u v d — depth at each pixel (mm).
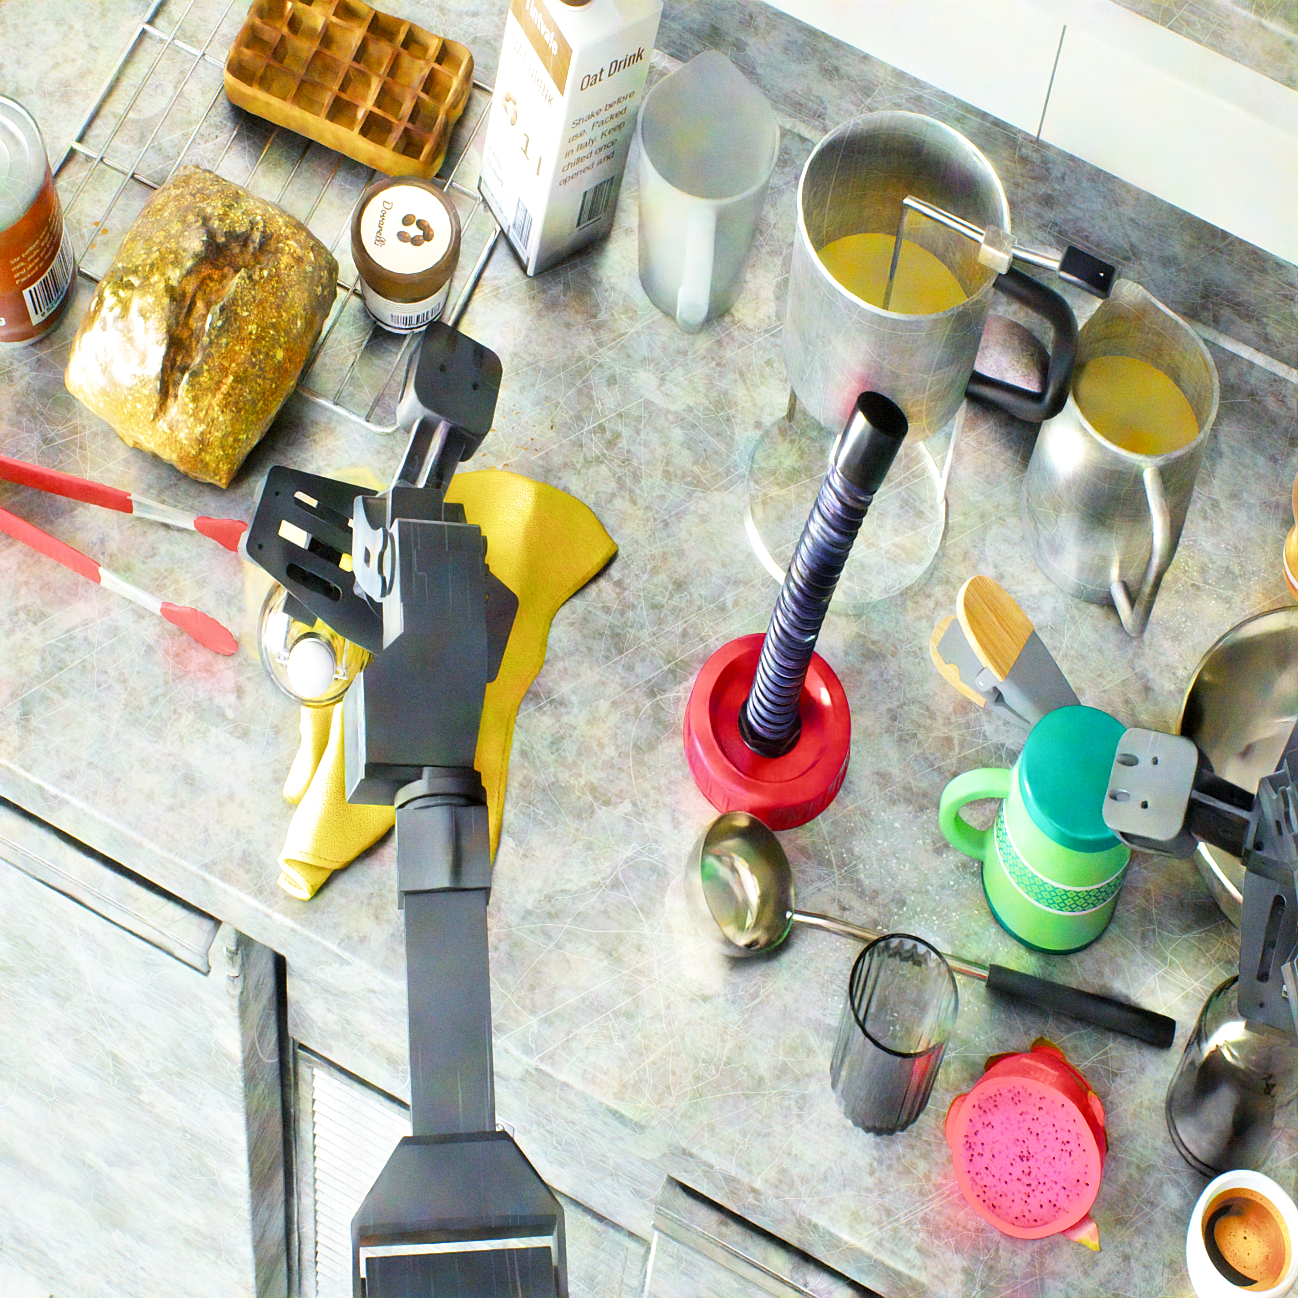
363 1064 2049
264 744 1864
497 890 1833
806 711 1891
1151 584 1866
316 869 1816
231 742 1863
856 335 1762
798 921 1820
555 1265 1378
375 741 1415
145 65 2100
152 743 1858
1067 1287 1749
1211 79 1914
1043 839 1773
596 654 1915
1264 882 1535
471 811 1425
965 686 1919
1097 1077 1812
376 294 1979
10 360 1977
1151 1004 1838
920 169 1835
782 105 2121
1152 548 1850
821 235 1861
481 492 1926
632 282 2052
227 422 1901
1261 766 1908
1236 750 1905
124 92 2088
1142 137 1957
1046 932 1828
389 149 2041
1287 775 1485
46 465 1943
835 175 1826
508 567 1902
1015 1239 1760
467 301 2032
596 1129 1802
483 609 1453
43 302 1956
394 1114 2088
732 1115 1779
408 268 1961
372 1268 1362
